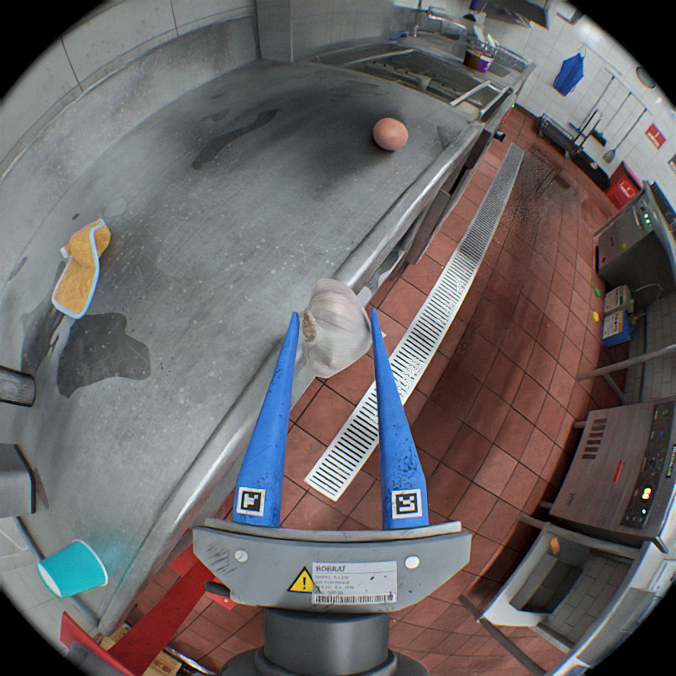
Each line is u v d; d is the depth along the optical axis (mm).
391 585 79
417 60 714
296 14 353
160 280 325
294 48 487
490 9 645
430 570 81
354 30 537
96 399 279
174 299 319
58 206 369
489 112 773
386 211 368
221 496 787
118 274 326
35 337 290
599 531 585
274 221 354
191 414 287
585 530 730
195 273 329
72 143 298
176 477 266
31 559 432
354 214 362
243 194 365
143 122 445
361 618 67
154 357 299
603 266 1341
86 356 292
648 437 538
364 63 713
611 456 723
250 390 278
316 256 342
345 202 367
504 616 658
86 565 178
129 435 273
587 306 1374
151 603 786
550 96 1583
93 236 290
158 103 437
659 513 271
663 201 592
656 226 784
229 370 302
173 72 383
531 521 919
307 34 456
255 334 314
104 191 373
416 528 103
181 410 287
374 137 382
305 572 85
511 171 1648
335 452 1101
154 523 232
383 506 112
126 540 232
